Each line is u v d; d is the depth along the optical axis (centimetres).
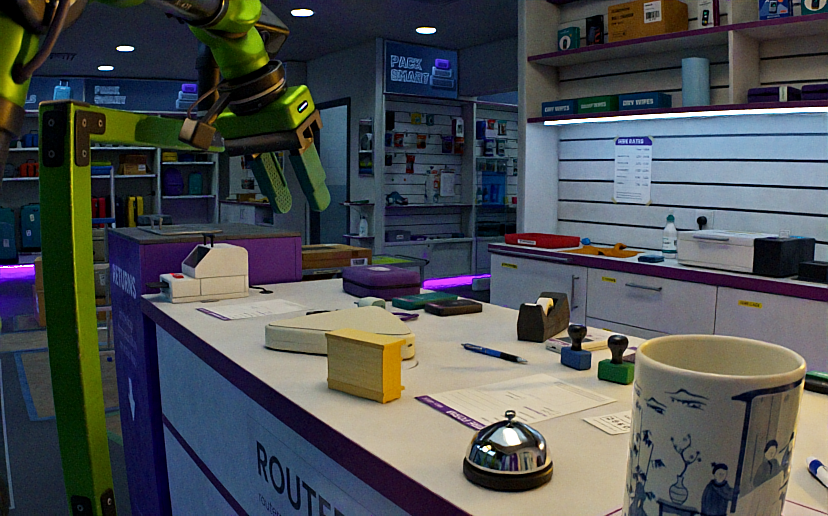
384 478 64.8
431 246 758.5
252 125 65.6
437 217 785.7
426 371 96.5
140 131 58.6
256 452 103.6
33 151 869.4
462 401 82.9
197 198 1018.0
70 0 32.5
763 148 242.8
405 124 747.9
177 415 146.3
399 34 675.8
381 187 713.0
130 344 175.7
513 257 304.1
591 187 318.7
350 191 752.8
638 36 265.7
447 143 764.4
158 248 159.4
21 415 316.6
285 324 107.4
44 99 833.8
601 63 307.1
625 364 89.8
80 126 48.5
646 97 268.7
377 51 692.7
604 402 81.6
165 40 671.6
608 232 311.9
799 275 201.5
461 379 92.5
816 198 225.9
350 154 748.2
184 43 692.6
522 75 355.1
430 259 759.5
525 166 323.3
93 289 51.6
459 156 795.0
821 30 211.4
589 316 268.6
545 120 311.1
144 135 59.4
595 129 313.8
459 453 66.7
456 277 790.1
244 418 107.2
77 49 684.6
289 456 92.3
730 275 213.4
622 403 81.4
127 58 759.1
